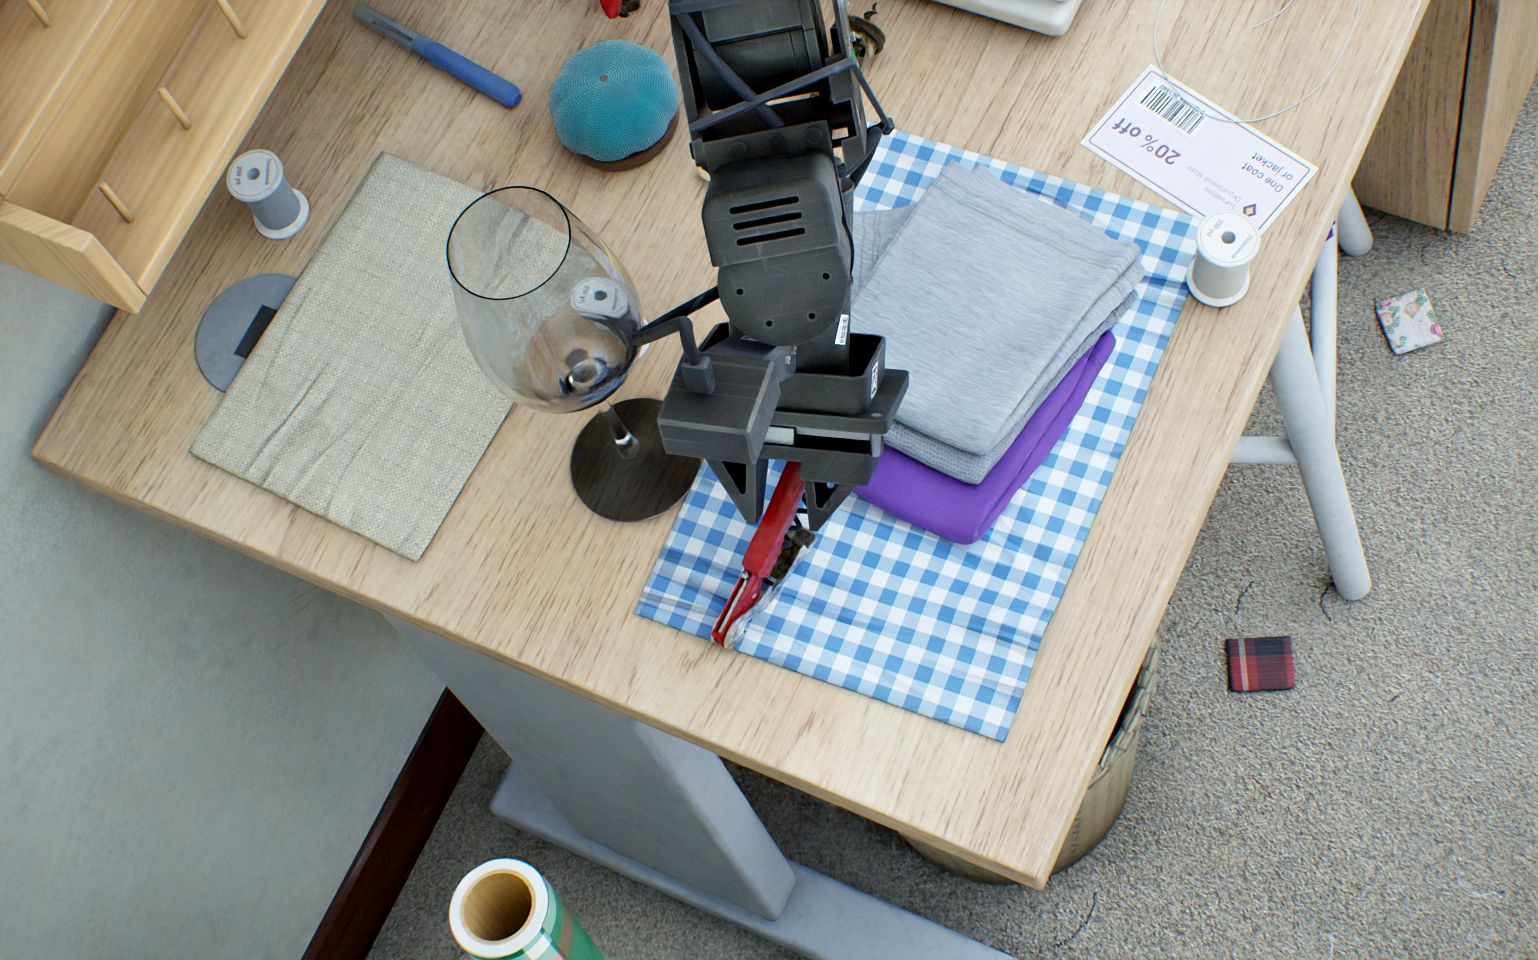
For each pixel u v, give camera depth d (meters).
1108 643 1.208
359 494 1.310
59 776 1.536
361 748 1.898
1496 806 1.890
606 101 1.340
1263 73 1.324
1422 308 2.066
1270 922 1.885
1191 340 1.267
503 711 1.638
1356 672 1.953
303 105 1.429
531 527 1.291
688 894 1.935
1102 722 1.193
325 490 1.315
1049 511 1.240
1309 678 1.957
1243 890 1.898
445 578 1.288
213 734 1.689
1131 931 1.901
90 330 1.414
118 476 1.349
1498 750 1.907
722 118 1.098
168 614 1.587
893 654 1.223
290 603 1.725
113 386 1.373
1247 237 1.235
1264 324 1.263
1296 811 1.916
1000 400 1.234
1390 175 2.024
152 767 1.632
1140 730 1.965
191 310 1.385
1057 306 1.257
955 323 1.265
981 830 1.181
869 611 1.236
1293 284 1.270
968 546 1.240
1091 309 1.258
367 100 1.422
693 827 1.701
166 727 1.631
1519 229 2.084
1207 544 2.019
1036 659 1.212
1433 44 1.837
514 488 1.302
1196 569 2.012
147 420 1.360
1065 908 1.917
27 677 1.470
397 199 1.383
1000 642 1.212
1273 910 1.888
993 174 1.319
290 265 1.385
